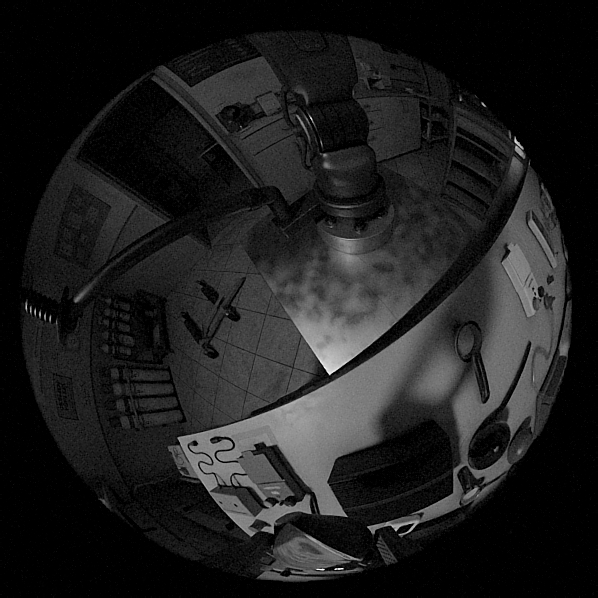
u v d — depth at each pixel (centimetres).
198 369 146.0
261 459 17.9
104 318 116.8
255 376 122.4
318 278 29.9
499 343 11.7
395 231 26.5
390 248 26.3
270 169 97.2
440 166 100.8
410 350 17.7
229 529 22.1
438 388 14.9
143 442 84.3
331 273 29.2
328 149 13.9
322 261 30.4
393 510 7.0
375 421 16.9
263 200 18.9
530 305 7.6
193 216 15.0
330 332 26.9
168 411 130.5
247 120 73.5
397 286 24.6
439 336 16.5
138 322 168.5
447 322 16.4
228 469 21.5
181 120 138.3
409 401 16.1
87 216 53.1
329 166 15.5
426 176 106.3
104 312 113.7
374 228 23.5
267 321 129.8
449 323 16.3
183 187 269.7
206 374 140.7
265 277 34.1
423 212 25.0
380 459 12.4
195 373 146.5
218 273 164.5
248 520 15.7
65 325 6.7
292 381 111.7
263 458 17.9
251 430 22.3
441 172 99.7
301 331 28.7
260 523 14.2
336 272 29.0
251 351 128.7
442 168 99.6
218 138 91.3
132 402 94.7
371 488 9.9
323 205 22.2
